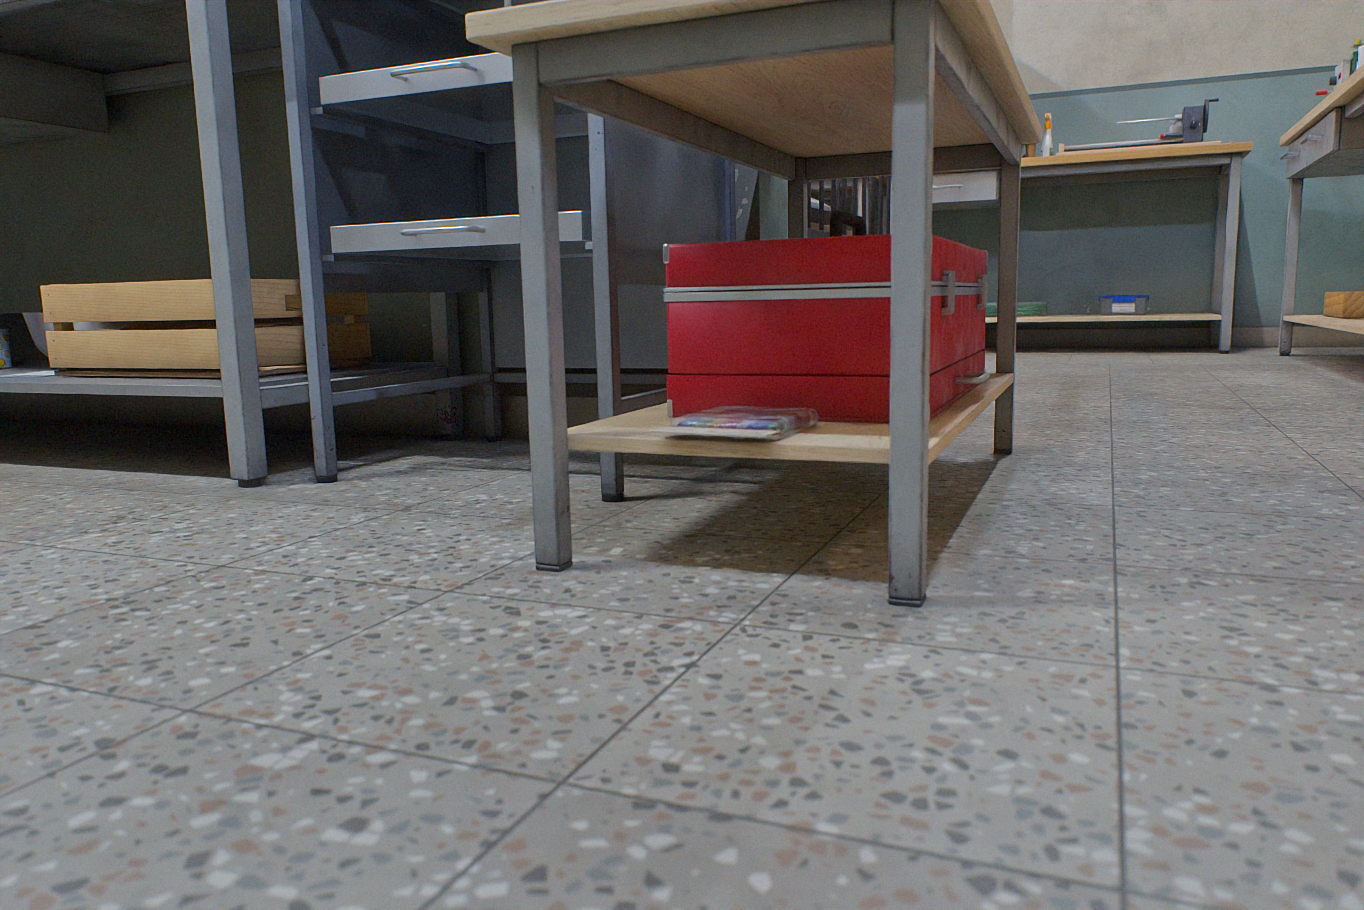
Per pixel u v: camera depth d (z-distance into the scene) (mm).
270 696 715
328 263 1574
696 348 1138
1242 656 750
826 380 1084
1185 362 3712
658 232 1493
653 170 1468
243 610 921
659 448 993
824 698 690
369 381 1793
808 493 1408
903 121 826
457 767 599
